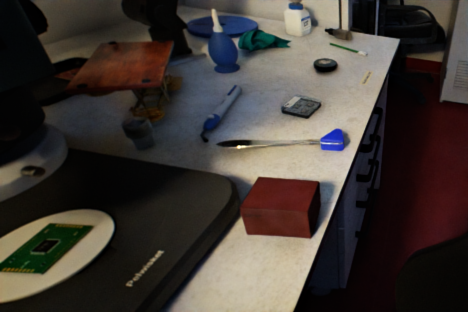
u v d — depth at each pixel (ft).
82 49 2.219
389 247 3.869
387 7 5.420
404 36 6.079
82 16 2.420
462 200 4.713
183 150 1.519
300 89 2.172
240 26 2.929
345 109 2.036
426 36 6.300
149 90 1.852
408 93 7.393
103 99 1.770
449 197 4.728
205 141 1.561
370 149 2.593
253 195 1.151
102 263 0.950
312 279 2.964
